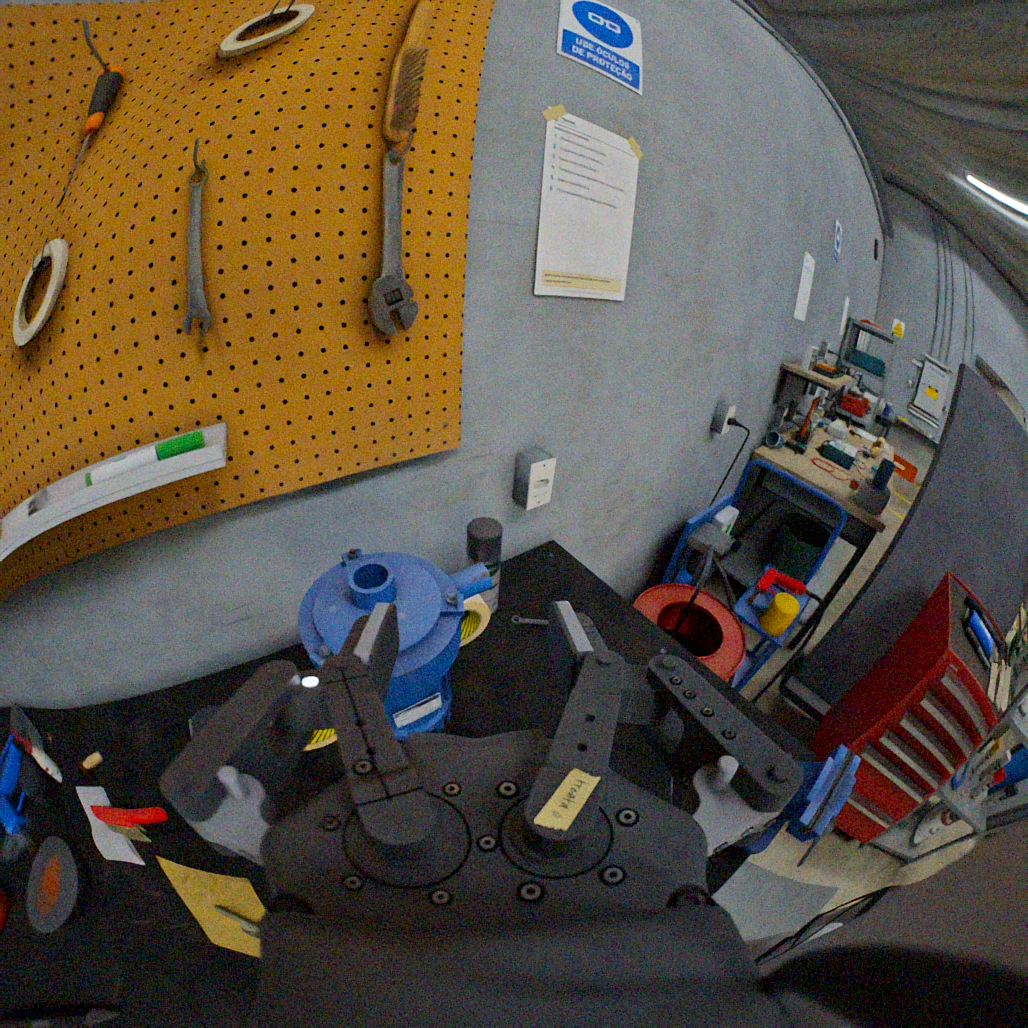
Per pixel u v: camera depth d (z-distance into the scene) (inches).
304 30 4.45
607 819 2.06
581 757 2.48
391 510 22.23
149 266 8.40
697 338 33.36
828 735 35.56
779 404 61.74
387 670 4.68
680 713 3.26
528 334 21.94
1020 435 11.82
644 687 3.81
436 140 12.39
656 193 21.67
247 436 14.39
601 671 3.87
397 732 16.09
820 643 51.94
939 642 19.82
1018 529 13.43
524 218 17.77
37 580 8.14
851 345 102.99
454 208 14.75
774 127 24.65
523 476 26.27
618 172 19.07
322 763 15.76
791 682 53.05
